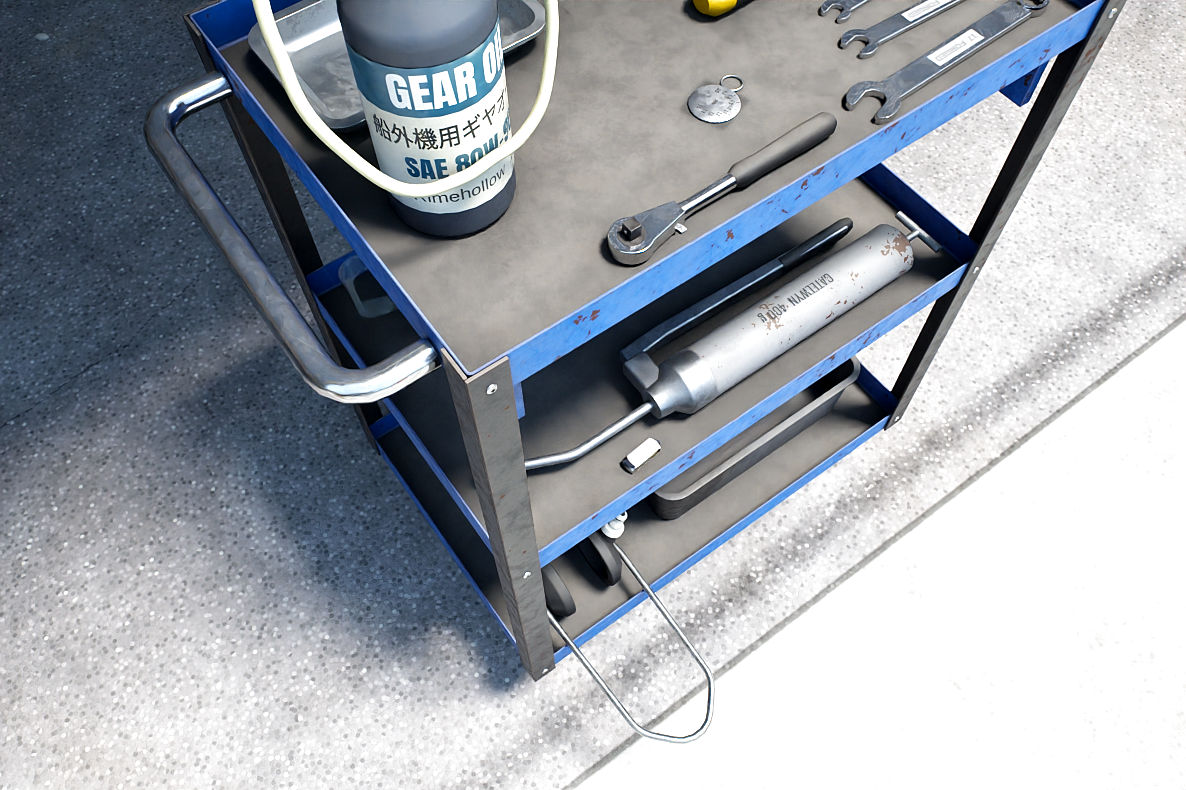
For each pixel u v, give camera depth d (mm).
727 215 684
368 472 1435
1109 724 1249
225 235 658
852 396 1356
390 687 1279
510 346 631
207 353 1541
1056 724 1249
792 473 1298
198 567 1364
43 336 1559
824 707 1262
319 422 1477
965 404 1484
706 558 1364
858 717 1255
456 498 910
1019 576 1348
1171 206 1675
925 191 1696
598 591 1219
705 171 704
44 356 1540
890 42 770
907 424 1468
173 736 1250
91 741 1248
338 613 1329
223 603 1337
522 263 664
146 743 1246
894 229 1018
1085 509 1397
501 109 611
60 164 1744
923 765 1226
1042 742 1238
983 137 1759
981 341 1541
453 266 663
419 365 609
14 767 1233
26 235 1663
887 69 755
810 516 1395
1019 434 1458
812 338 1018
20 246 1651
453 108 575
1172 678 1277
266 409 1489
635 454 942
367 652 1302
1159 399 1486
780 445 1306
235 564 1365
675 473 936
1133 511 1395
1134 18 1913
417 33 530
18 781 1225
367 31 534
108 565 1366
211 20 753
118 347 1548
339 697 1273
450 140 595
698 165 707
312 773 1227
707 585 1345
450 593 1342
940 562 1359
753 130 724
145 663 1297
